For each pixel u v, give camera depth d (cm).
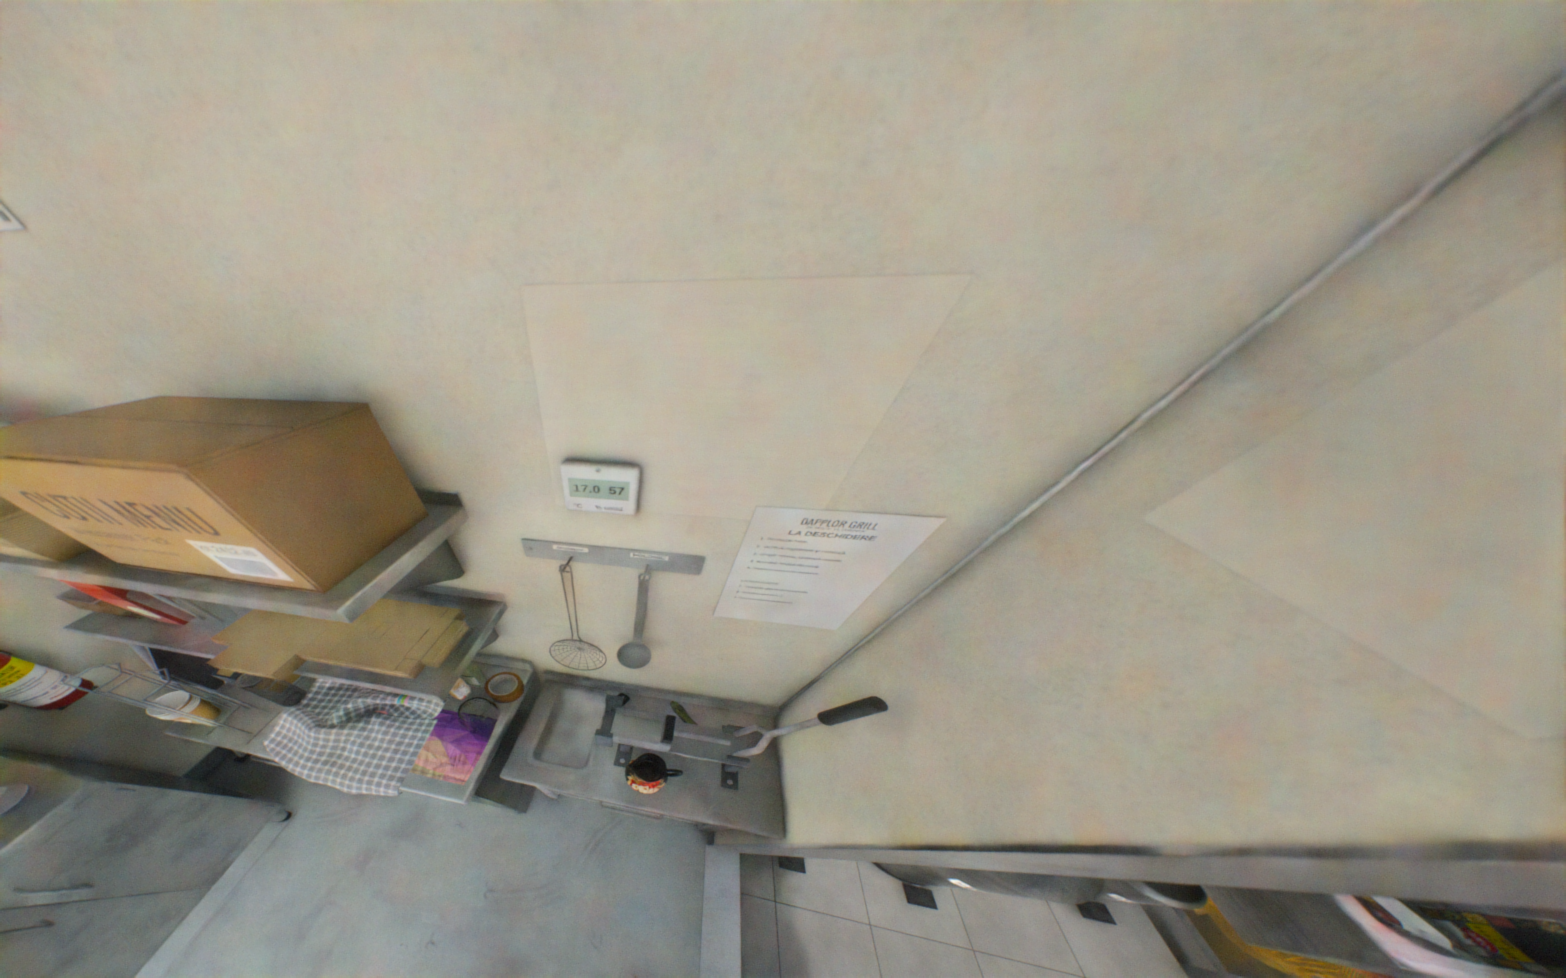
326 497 38.7
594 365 36.7
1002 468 37.3
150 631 74.4
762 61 21.3
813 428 37.6
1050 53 19.5
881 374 32.7
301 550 37.3
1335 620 20.6
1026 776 34.7
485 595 78.8
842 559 51.3
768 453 40.8
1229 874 25.4
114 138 29.7
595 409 40.5
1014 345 29.4
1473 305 18.7
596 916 125.5
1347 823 19.0
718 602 65.1
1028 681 36.4
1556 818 14.8
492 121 25.1
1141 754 27.2
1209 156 21.1
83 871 91.4
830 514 45.6
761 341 32.4
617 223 28.1
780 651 75.0
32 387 54.7
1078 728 31.5
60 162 31.7
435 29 22.6
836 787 65.2
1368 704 19.1
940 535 45.2
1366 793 18.7
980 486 39.2
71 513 36.7
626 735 88.7
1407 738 18.0
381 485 45.3
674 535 54.0
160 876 107.5
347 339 39.5
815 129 22.9
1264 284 24.4
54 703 109.7
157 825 104.2
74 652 120.1
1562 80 17.4
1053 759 32.8
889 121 22.1
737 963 116.1
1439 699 17.5
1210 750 24.0
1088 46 19.2
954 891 128.9
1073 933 120.1
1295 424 23.4
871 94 21.5
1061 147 21.7
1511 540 16.7
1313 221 22.1
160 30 24.7
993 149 22.2
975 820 38.7
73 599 73.2
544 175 26.8
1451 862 16.3
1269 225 22.5
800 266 28.1
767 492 44.9
